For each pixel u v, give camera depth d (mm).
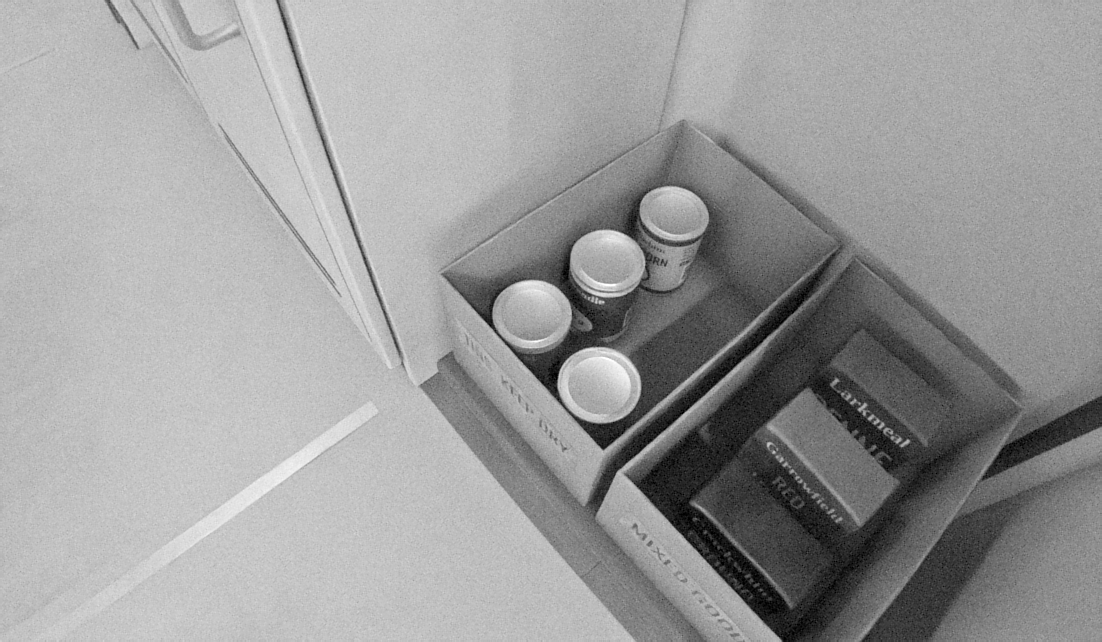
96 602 652
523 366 502
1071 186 405
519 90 537
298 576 687
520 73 521
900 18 442
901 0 433
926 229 536
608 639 664
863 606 443
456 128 518
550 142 627
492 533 723
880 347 524
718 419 658
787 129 607
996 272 497
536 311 596
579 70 572
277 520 719
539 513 737
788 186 651
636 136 737
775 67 572
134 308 862
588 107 627
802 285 570
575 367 567
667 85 699
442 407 802
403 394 809
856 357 519
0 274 887
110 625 641
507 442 646
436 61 448
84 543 687
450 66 462
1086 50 352
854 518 449
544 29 500
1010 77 399
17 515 698
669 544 460
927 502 522
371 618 667
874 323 590
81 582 663
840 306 618
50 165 1011
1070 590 395
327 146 450
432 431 785
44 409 774
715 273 753
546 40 512
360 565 697
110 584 664
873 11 457
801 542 439
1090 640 341
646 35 601
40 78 1142
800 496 496
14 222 942
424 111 478
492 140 562
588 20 527
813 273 567
